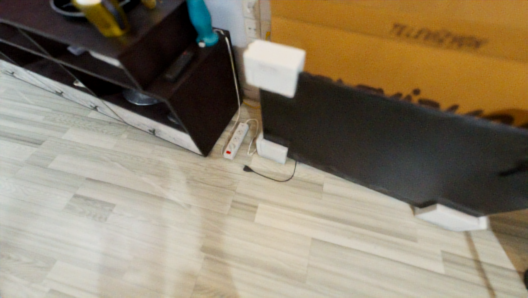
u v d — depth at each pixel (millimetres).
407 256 871
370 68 666
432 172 689
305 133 822
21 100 1431
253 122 1255
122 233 967
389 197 995
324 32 634
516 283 818
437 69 588
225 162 1128
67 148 1220
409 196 877
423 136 580
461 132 521
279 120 825
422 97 674
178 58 775
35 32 698
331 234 925
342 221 950
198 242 933
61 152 1208
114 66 797
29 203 1063
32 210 1044
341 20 582
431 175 704
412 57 588
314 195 1017
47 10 738
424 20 503
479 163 578
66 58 831
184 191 1056
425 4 592
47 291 871
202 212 999
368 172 859
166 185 1077
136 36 647
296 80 603
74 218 1013
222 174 1094
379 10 522
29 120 1339
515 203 651
